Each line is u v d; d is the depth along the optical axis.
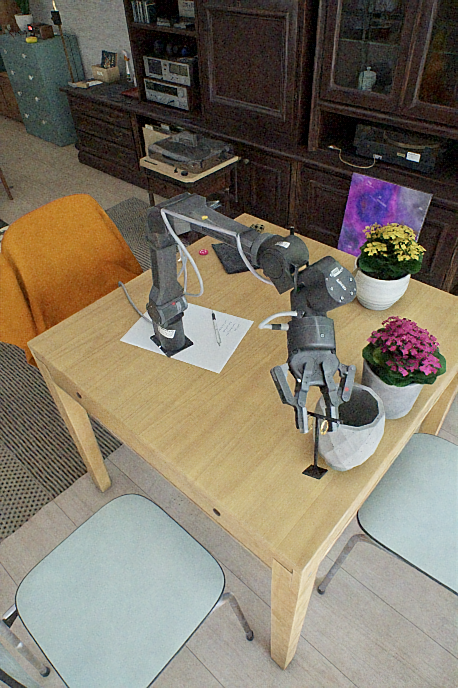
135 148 3.393
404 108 2.056
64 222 1.704
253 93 2.519
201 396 1.072
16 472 1.795
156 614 1.005
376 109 2.160
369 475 0.911
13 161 4.044
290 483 0.905
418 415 1.013
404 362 0.875
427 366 0.870
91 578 1.064
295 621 1.007
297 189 2.609
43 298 1.695
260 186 2.767
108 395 1.084
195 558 1.100
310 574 0.850
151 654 0.951
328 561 1.520
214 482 0.912
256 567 1.514
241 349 1.179
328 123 2.509
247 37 2.359
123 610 1.014
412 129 2.089
